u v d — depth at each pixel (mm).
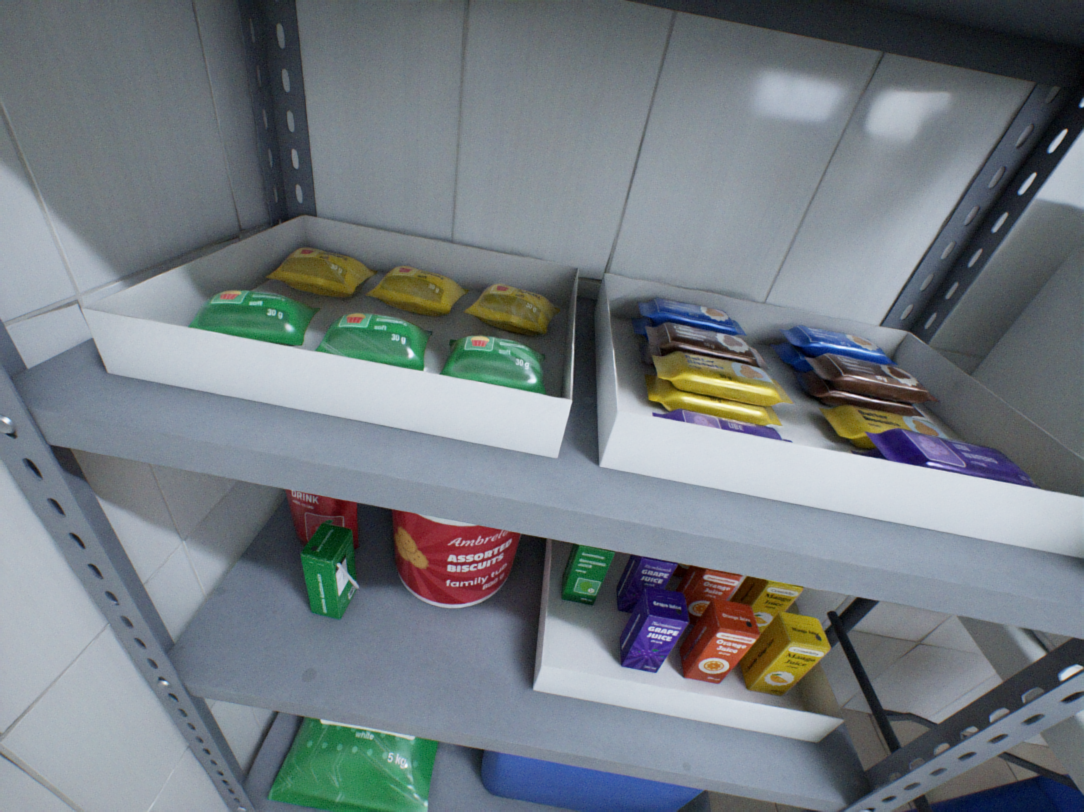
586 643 589
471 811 759
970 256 512
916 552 305
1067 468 353
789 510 319
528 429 312
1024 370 494
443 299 453
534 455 323
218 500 579
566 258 573
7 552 343
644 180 516
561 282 538
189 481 521
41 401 289
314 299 462
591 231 552
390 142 520
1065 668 360
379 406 313
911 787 451
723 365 397
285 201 562
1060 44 417
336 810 724
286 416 314
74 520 339
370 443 306
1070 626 300
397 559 600
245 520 647
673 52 452
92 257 364
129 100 369
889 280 550
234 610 553
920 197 499
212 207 477
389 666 530
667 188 519
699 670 558
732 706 510
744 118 476
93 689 444
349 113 508
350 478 290
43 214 325
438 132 510
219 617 544
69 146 332
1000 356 522
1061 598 292
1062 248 513
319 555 501
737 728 536
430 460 302
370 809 731
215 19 437
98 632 437
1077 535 316
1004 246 518
